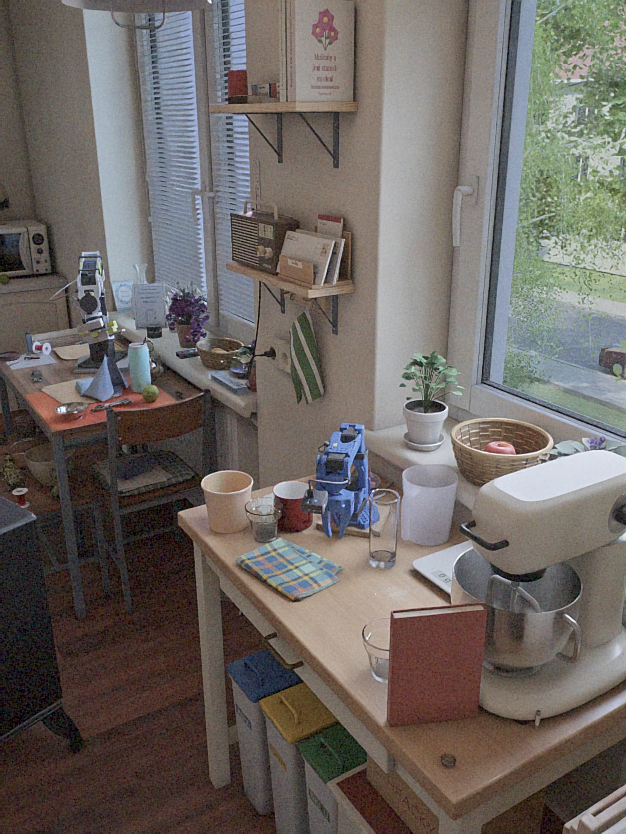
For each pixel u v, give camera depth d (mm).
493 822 1326
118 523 2732
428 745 1137
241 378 2765
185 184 3155
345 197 1889
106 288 3752
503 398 1859
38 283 4292
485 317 1901
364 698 1230
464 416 2028
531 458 1621
